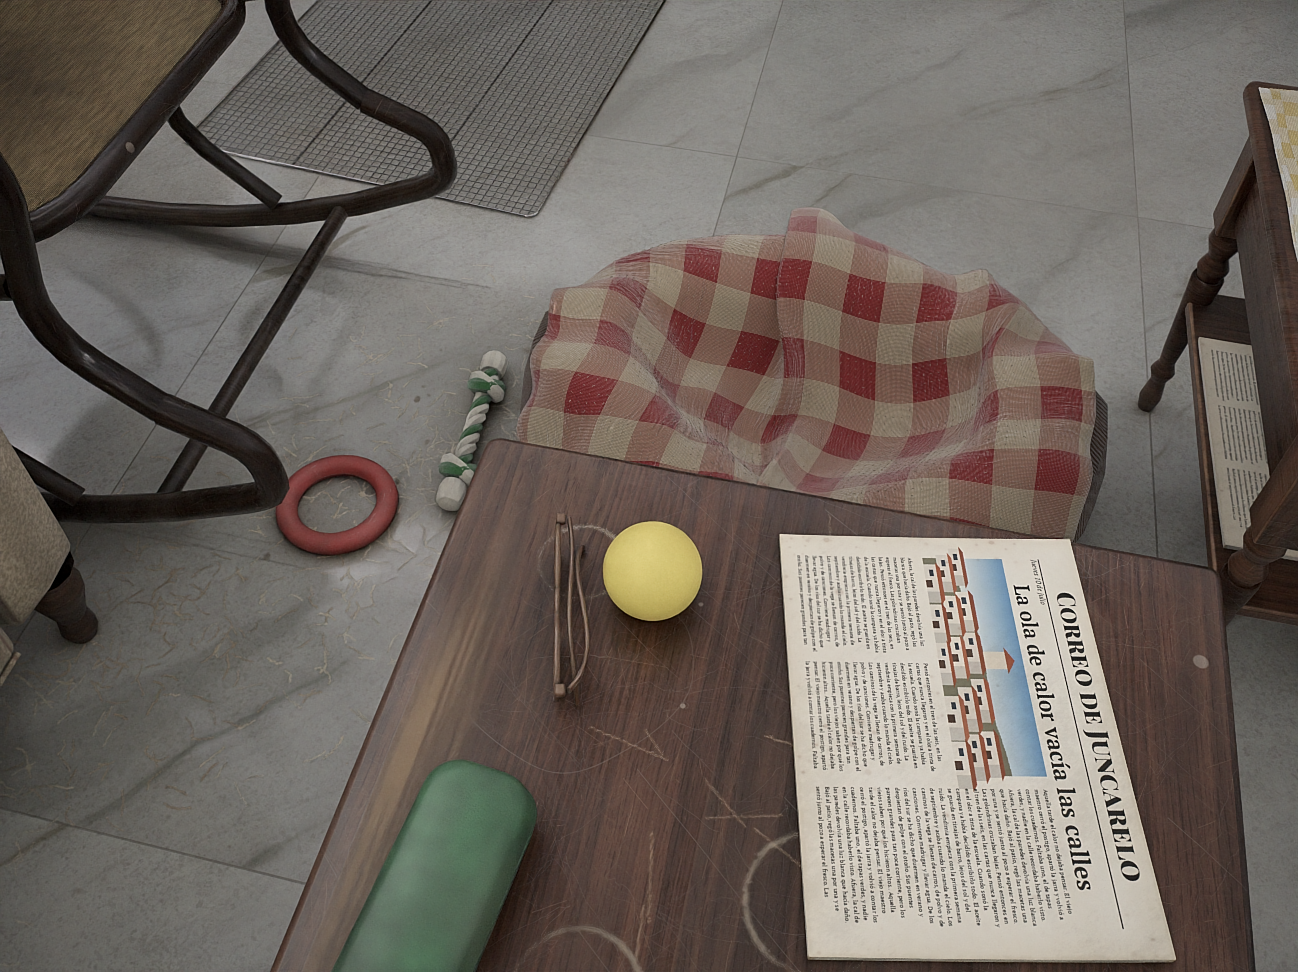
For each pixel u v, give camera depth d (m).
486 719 0.750
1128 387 1.524
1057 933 0.665
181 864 1.114
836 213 1.738
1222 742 0.746
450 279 1.635
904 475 1.214
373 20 2.057
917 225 1.723
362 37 2.022
